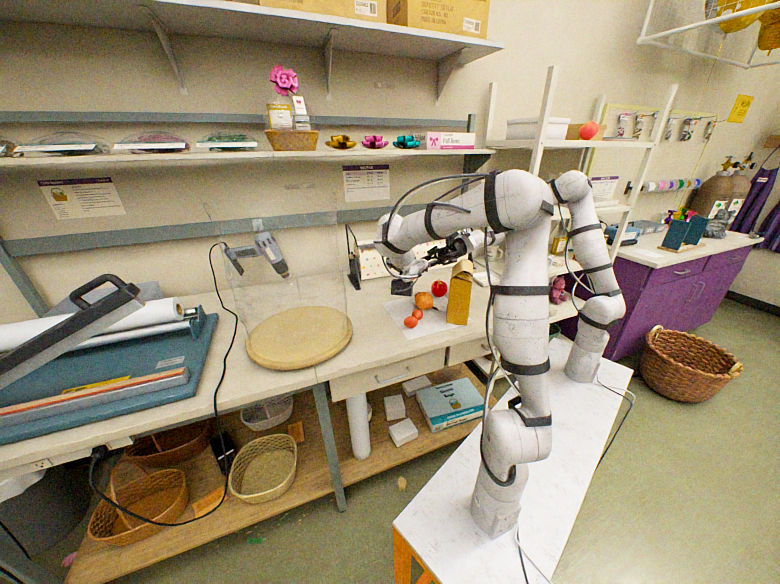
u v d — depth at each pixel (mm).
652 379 1893
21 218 994
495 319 489
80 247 1056
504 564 566
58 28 845
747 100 2316
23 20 804
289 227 1320
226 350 948
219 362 895
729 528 1220
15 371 615
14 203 971
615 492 1363
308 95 1169
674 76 1891
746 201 2781
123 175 1054
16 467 643
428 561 571
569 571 1106
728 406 1807
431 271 1537
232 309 1185
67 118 904
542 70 1513
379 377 986
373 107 1282
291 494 1184
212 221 1195
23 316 1116
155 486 1171
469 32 1064
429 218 552
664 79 1869
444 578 548
